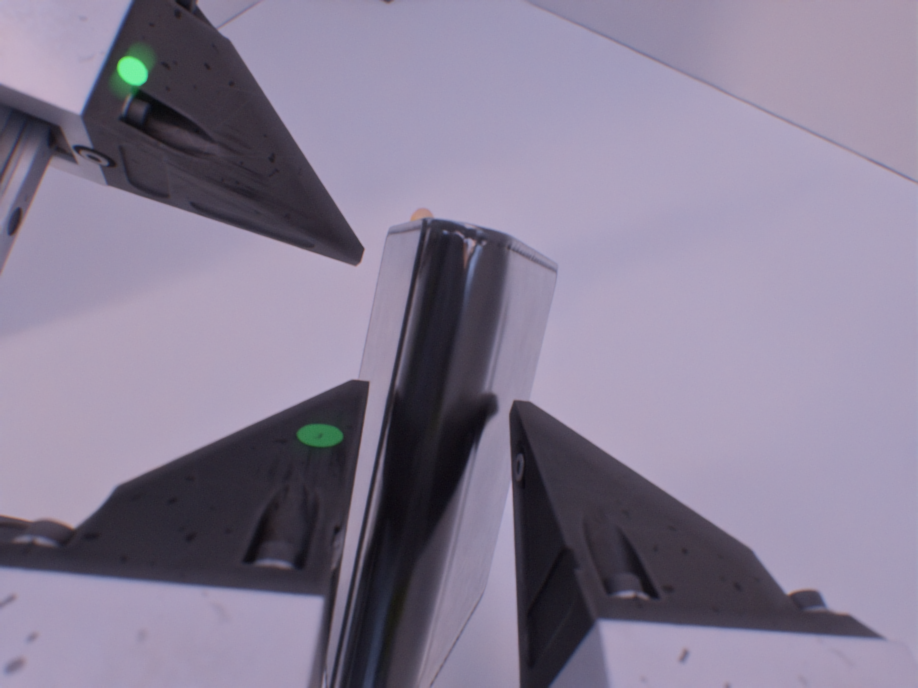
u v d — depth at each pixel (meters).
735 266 0.542
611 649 0.066
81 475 0.467
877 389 0.481
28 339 0.528
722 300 0.525
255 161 0.127
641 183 0.593
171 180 0.123
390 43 0.710
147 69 0.111
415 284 0.114
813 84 0.583
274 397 0.494
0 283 0.559
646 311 0.523
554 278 0.168
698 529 0.093
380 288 0.165
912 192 0.578
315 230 0.138
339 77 0.683
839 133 0.601
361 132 0.639
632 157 0.610
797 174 0.593
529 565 0.104
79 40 0.103
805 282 0.532
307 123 0.648
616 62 0.681
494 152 0.619
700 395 0.483
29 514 0.453
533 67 0.681
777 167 0.598
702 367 0.495
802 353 0.498
